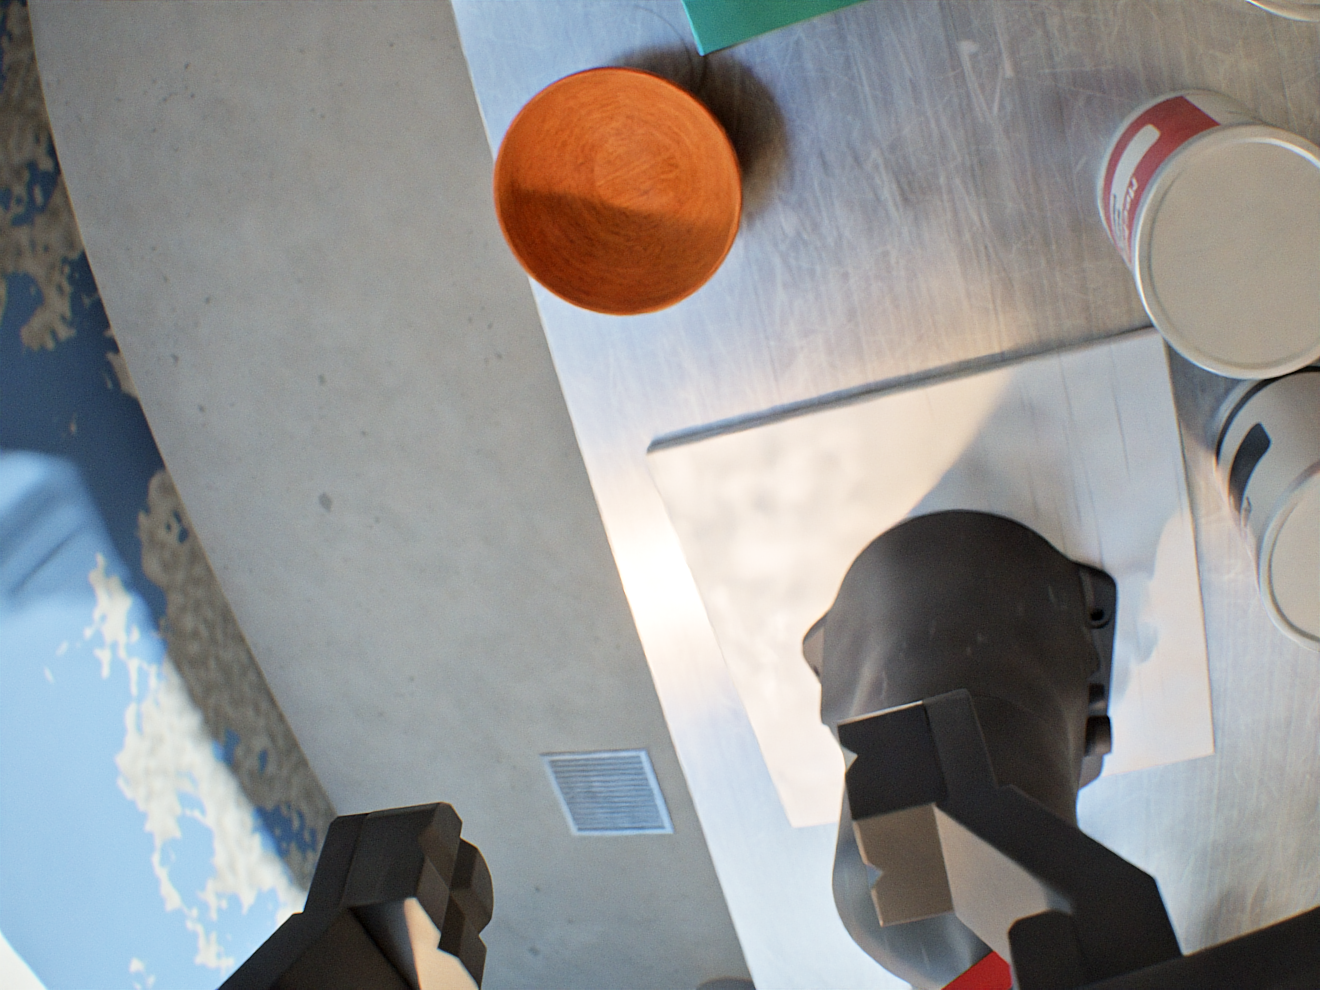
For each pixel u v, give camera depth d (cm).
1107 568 59.8
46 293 153.3
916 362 57.4
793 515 62.0
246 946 179.4
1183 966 6.9
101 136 152.4
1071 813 44.5
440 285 154.9
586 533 170.2
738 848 76.8
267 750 197.5
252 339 165.1
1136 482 57.0
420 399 164.5
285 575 186.8
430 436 167.3
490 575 177.7
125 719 161.9
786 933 80.5
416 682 192.4
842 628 60.5
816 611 64.7
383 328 159.9
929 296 55.5
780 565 63.7
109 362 168.1
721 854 77.4
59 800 143.2
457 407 163.9
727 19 47.2
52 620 149.0
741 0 46.7
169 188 155.0
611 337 60.0
